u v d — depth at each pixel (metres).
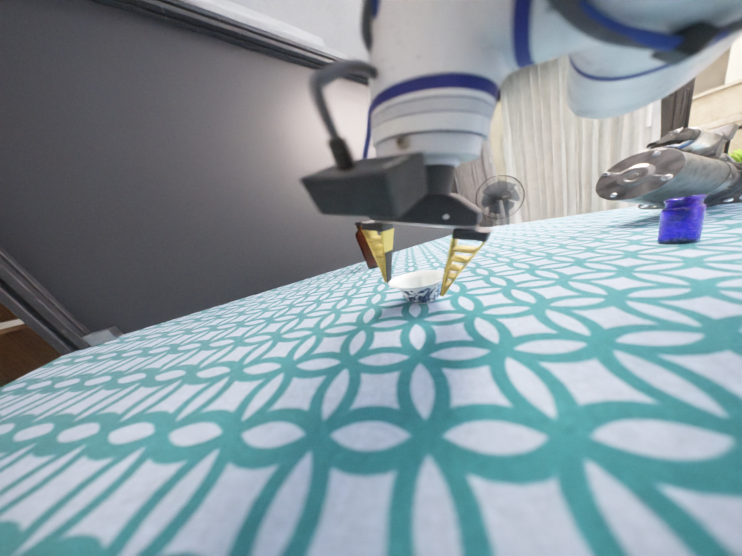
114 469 0.126
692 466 0.074
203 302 0.577
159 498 0.103
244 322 0.375
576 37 0.101
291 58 0.662
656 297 0.179
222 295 0.602
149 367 0.267
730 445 0.077
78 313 0.451
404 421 0.116
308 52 0.673
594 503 0.071
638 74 0.133
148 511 0.098
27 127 0.400
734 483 0.068
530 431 0.097
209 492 0.101
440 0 0.099
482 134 0.145
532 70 1.270
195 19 0.506
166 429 0.150
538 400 0.111
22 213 0.403
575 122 1.234
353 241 0.856
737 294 0.160
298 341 0.247
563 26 0.096
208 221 0.572
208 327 0.394
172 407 0.174
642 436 0.086
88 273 0.455
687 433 0.084
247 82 0.605
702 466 0.074
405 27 0.109
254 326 0.340
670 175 0.379
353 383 0.155
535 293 0.237
